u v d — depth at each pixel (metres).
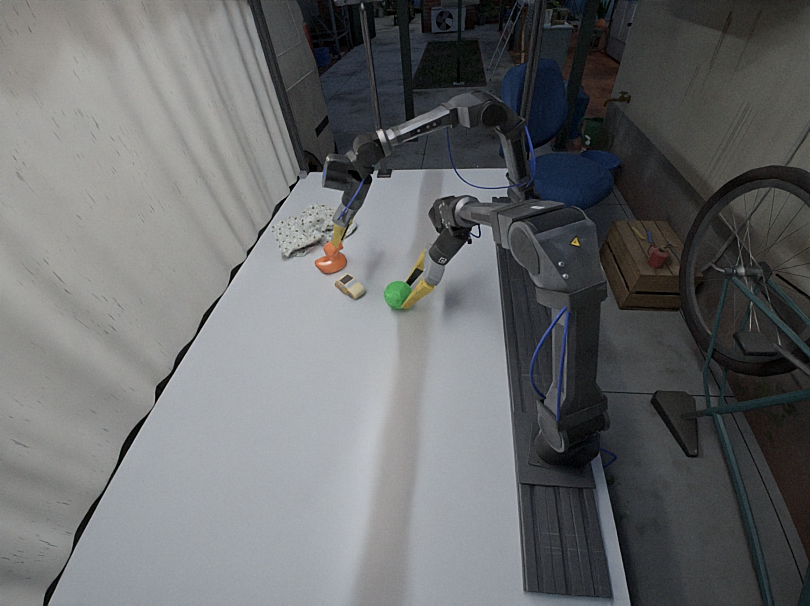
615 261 1.937
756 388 1.218
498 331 0.813
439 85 4.585
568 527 0.497
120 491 0.615
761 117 1.204
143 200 0.714
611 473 1.185
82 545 0.548
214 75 0.911
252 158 1.132
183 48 0.785
